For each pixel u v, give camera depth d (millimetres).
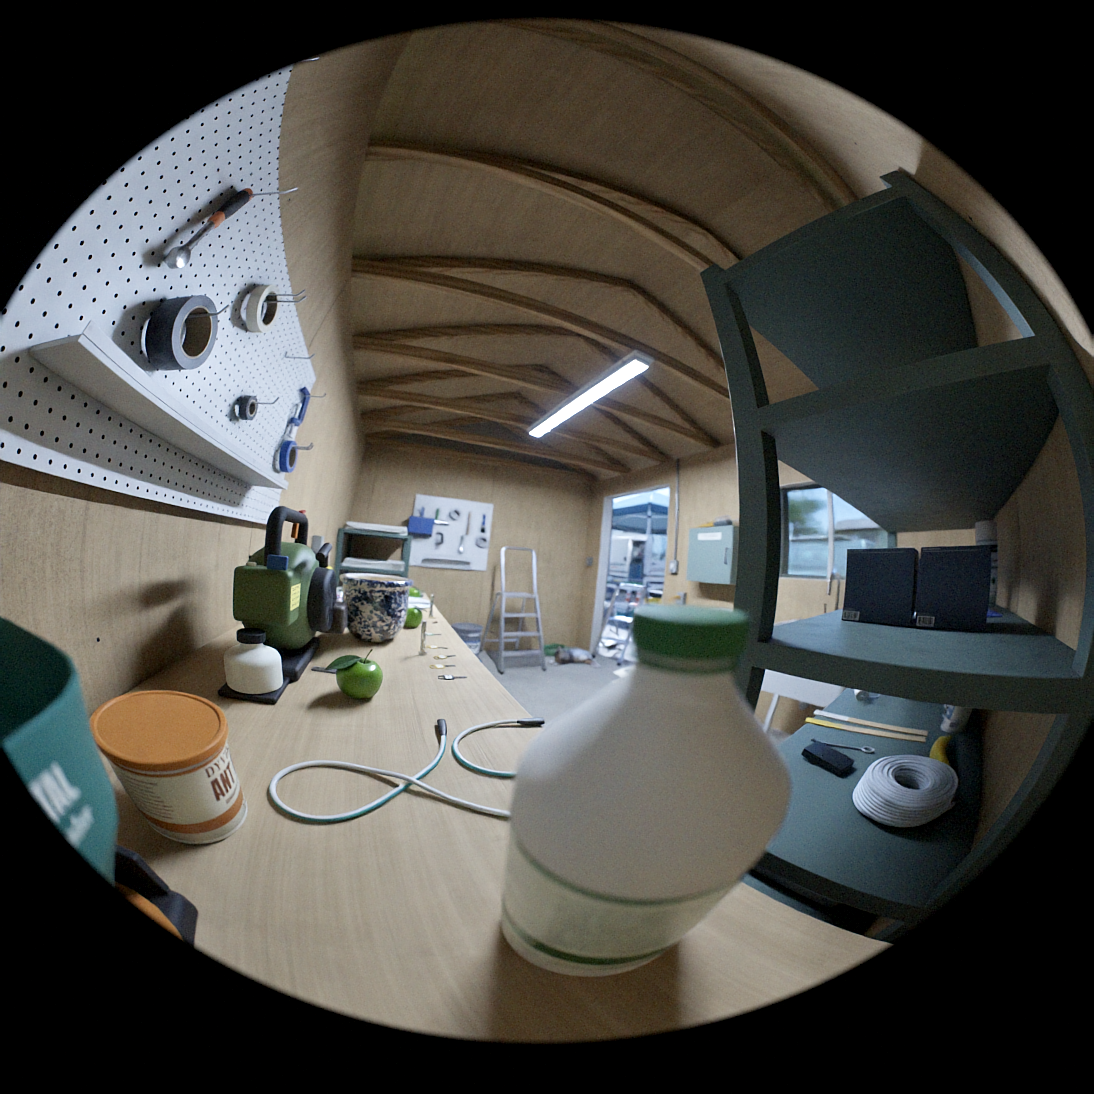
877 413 228
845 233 174
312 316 709
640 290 1478
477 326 1677
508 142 425
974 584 213
